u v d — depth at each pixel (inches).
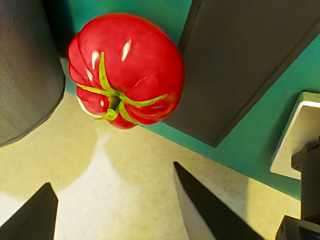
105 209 11.75
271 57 5.40
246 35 5.29
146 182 12.97
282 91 6.05
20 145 13.40
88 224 11.20
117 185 12.64
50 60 6.94
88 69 5.36
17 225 2.24
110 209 11.78
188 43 6.15
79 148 13.79
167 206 12.26
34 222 2.42
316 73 5.32
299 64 5.34
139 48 4.73
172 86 5.34
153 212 11.97
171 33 6.27
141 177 13.12
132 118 6.02
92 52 4.86
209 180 13.54
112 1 6.36
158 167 13.67
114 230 11.18
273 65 5.52
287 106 6.32
